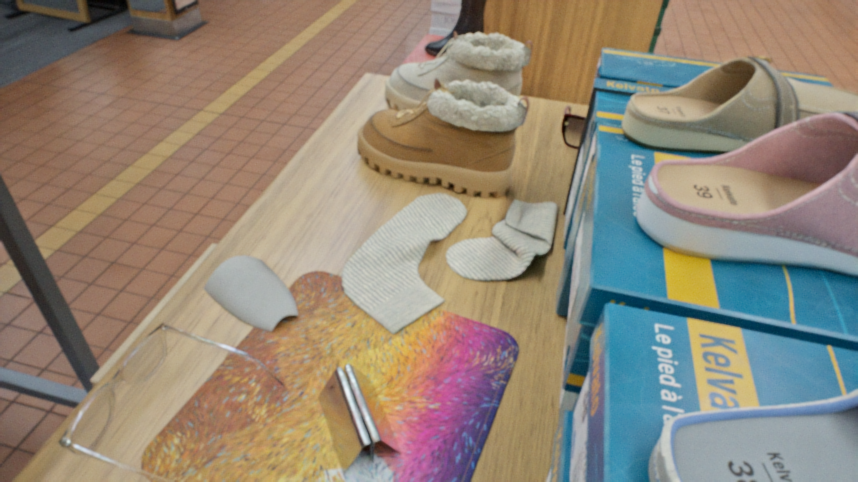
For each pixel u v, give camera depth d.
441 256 0.756
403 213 0.821
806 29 4.134
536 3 2.503
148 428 0.542
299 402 0.571
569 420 0.431
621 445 0.283
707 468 0.256
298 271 0.722
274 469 0.515
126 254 1.925
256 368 0.601
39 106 2.714
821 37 4.009
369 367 0.608
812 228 0.371
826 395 0.312
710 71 0.612
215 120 2.682
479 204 0.853
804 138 0.409
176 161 2.390
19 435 1.395
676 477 0.247
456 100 0.789
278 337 0.635
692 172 0.426
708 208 0.392
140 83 2.957
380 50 3.458
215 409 0.560
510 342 0.644
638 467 0.274
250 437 0.538
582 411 0.386
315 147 0.962
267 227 0.788
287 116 2.744
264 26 3.693
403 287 0.701
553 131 1.045
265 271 0.700
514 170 0.933
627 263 0.391
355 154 0.950
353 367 0.566
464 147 0.823
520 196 0.875
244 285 0.670
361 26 3.773
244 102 2.840
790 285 0.382
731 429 0.272
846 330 0.351
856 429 0.277
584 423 0.368
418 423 0.558
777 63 3.577
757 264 0.398
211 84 2.989
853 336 0.347
